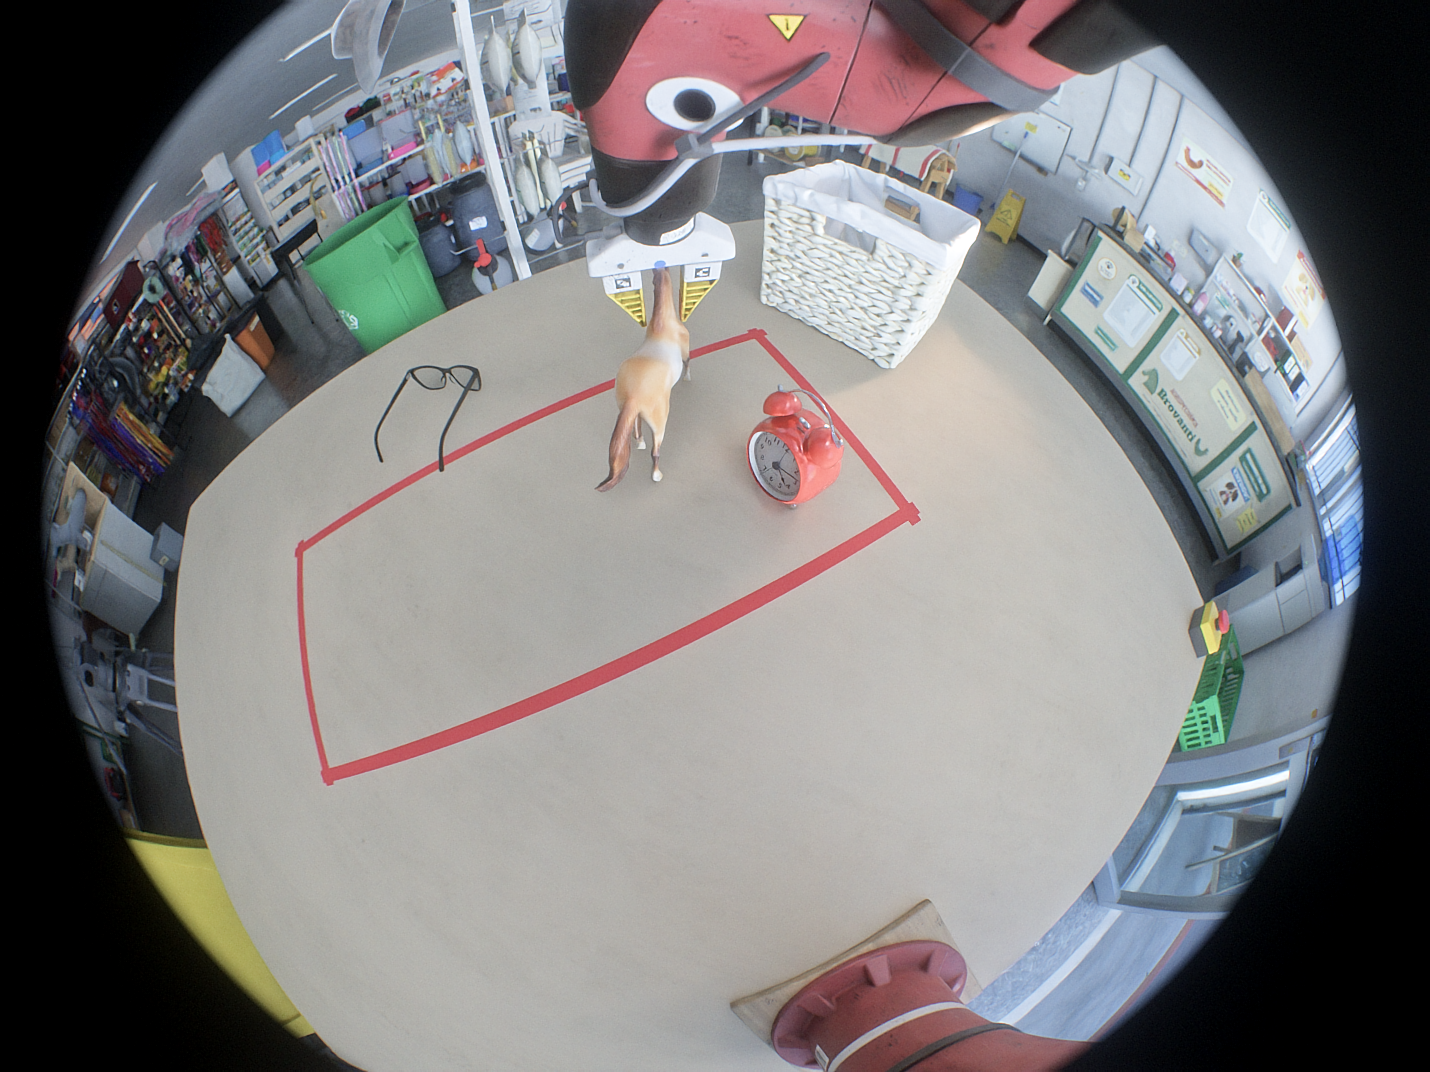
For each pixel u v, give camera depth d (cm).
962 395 50.3
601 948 21.1
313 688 30.1
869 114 10.2
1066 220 216.3
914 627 35.6
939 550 39.3
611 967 20.0
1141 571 37.0
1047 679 31.9
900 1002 12.3
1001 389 51.6
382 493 42.2
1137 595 35.3
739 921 23.1
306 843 20.2
